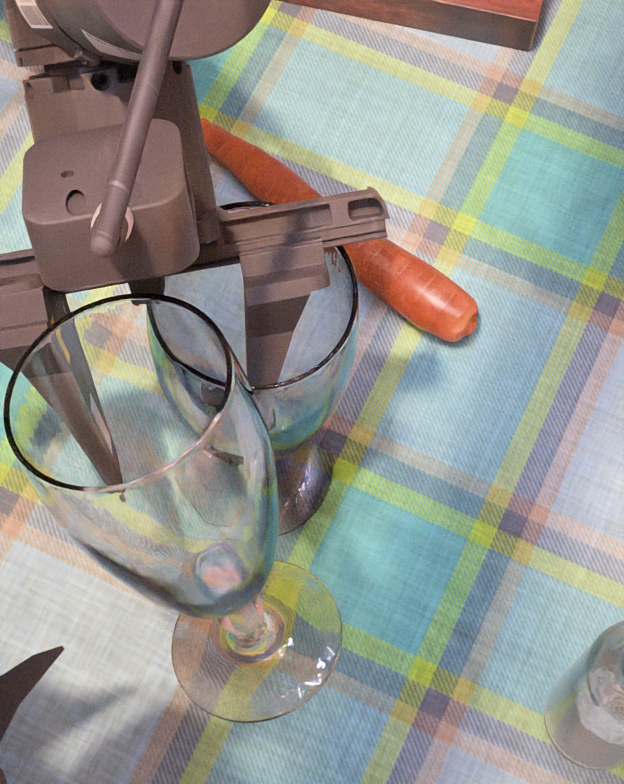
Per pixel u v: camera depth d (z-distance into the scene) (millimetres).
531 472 696
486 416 706
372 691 654
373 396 709
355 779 639
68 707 648
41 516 681
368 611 668
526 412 708
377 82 778
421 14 779
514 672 659
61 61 488
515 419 706
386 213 528
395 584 673
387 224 745
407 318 710
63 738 643
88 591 668
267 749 643
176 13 370
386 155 761
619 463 699
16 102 767
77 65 499
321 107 771
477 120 770
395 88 777
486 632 666
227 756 642
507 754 645
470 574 676
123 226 401
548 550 681
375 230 530
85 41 455
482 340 722
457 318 697
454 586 674
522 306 729
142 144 374
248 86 775
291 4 796
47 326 505
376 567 676
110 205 375
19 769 637
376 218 528
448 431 703
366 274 712
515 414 707
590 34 793
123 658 657
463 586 674
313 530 682
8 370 709
